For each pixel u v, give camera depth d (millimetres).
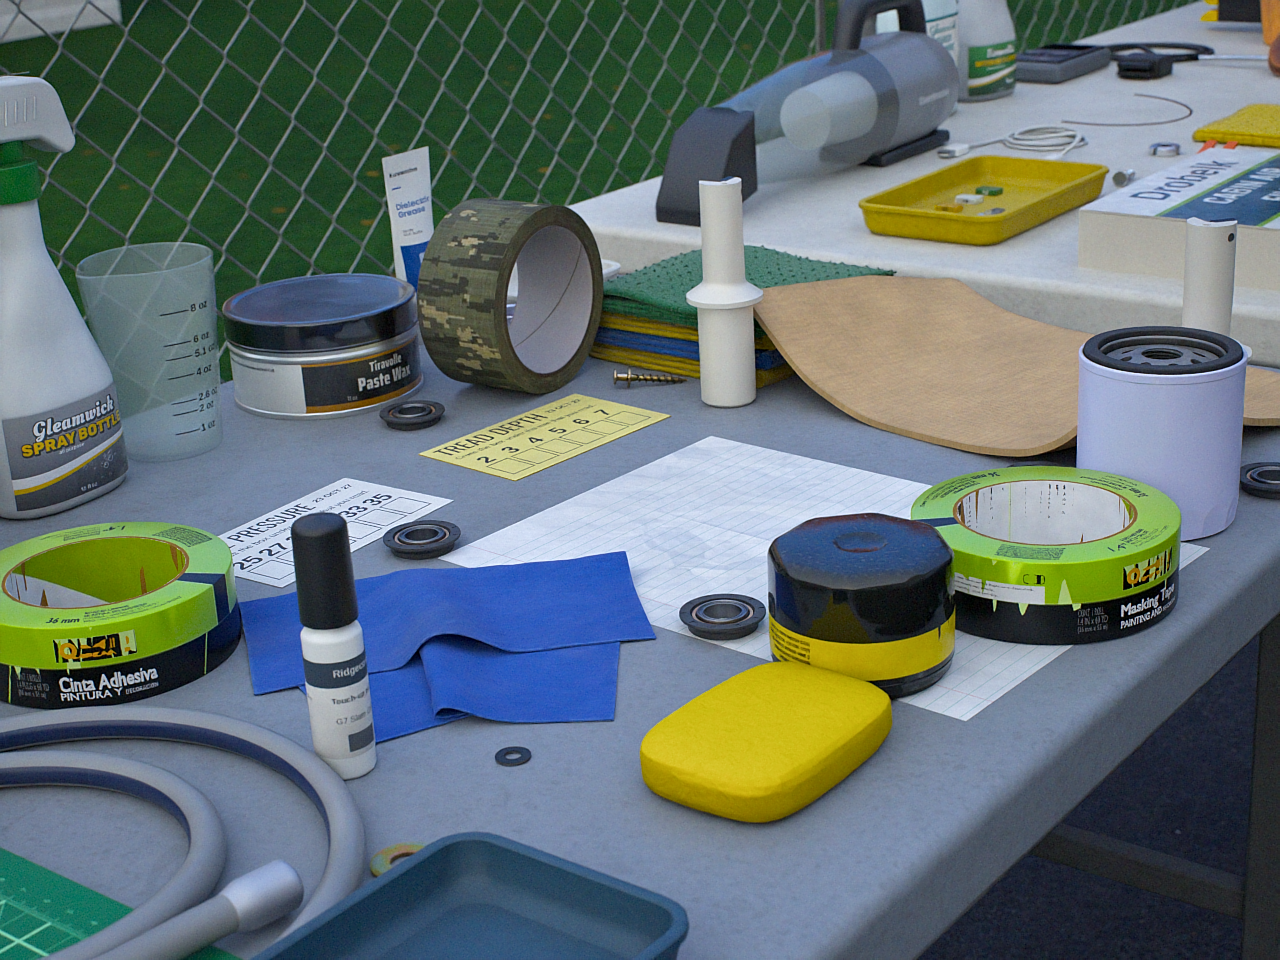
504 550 968
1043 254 1447
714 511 1001
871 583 776
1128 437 918
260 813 739
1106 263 1394
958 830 706
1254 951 1143
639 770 754
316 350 1159
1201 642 863
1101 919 1953
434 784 753
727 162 1576
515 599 906
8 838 732
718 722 740
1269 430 1071
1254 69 2134
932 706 790
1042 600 829
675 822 717
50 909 679
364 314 1165
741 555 946
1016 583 830
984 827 718
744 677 777
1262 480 981
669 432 1120
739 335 1139
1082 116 1936
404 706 813
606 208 1666
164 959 631
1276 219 1335
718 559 943
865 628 781
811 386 1138
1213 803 2149
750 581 916
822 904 662
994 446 1050
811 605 786
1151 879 1177
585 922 647
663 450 1092
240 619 907
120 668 826
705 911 661
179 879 668
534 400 1188
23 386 1020
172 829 731
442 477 1070
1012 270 1409
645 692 816
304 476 1084
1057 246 1466
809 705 749
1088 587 826
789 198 1665
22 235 1014
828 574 782
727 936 647
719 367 1145
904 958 685
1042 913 1969
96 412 1054
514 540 979
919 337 1216
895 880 677
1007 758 748
